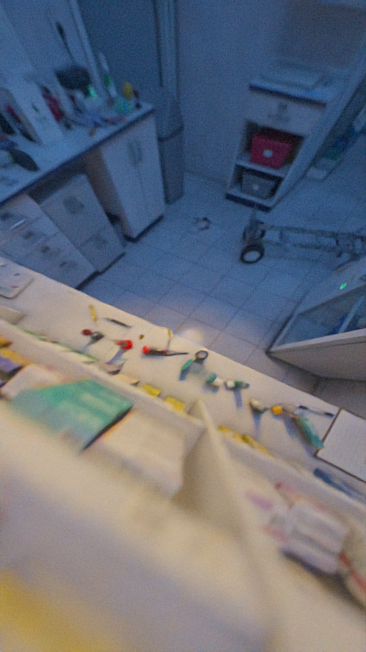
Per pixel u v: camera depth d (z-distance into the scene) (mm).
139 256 1829
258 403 465
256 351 1524
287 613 71
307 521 216
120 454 172
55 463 96
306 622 71
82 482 92
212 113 1665
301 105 1214
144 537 80
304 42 1163
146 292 1696
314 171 2152
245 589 78
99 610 71
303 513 218
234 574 82
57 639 62
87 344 570
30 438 105
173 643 68
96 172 1220
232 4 1150
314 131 1348
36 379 265
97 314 603
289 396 526
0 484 83
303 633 67
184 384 534
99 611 71
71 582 73
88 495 87
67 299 620
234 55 1323
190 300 1674
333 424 501
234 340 1554
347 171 2288
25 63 925
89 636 65
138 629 69
